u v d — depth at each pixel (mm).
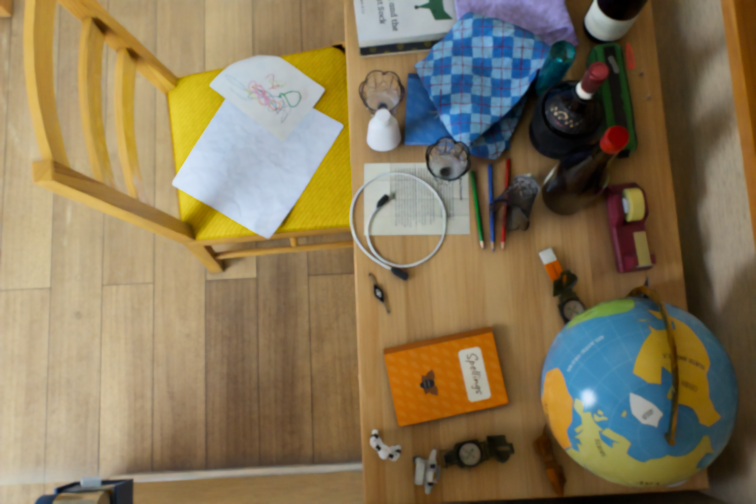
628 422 825
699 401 820
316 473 1746
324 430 1845
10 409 1854
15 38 2031
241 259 1922
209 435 1843
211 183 1488
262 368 1872
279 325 1891
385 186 1198
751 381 1057
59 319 1894
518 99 1173
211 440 1840
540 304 1165
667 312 856
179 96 1525
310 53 1546
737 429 1108
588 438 860
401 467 1120
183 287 1909
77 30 2036
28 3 1056
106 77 2011
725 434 850
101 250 1926
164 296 1905
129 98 1350
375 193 1196
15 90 2005
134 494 1556
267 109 1516
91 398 1859
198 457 1833
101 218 1941
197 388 1863
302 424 1847
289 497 1417
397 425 1131
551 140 1113
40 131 1022
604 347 859
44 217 1942
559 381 892
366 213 1190
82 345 1882
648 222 1188
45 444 1839
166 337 1886
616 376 836
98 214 1943
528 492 1114
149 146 1976
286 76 1529
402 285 1170
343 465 1768
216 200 1481
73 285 1910
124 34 1309
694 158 1215
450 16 1221
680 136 1268
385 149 1200
